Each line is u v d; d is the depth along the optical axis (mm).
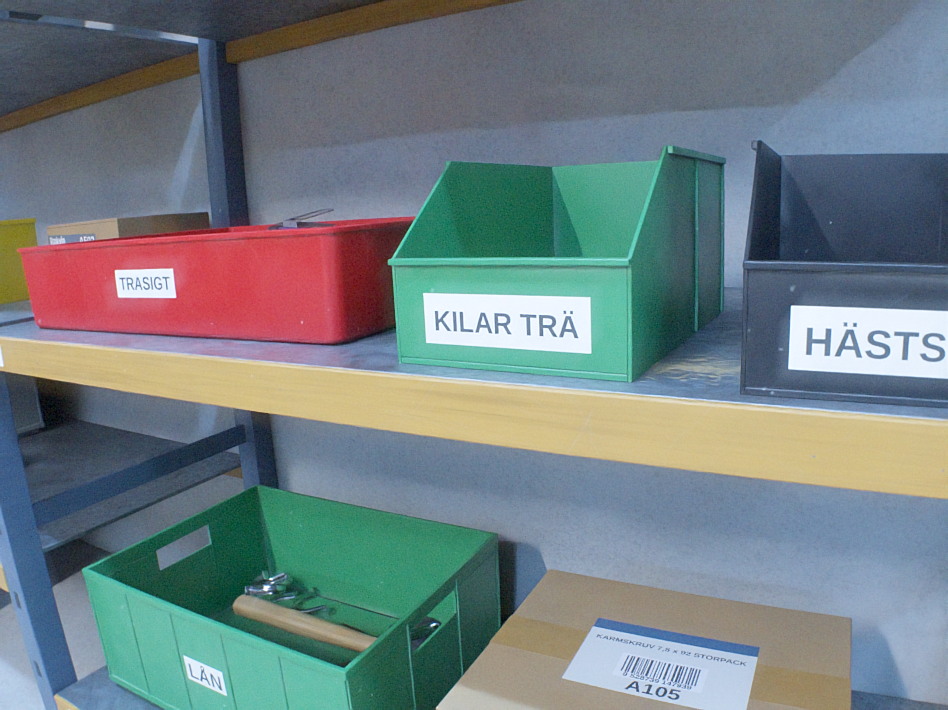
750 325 327
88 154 1227
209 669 695
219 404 497
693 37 698
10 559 756
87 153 1228
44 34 808
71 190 1276
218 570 966
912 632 707
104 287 614
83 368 580
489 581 839
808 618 605
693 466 337
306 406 454
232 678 679
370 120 912
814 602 757
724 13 677
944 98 595
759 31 665
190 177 1101
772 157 441
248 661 658
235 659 668
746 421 319
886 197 484
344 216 965
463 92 839
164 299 578
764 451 318
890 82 616
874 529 709
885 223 489
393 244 550
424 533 894
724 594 809
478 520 962
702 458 334
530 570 938
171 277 566
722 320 537
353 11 859
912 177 473
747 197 708
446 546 882
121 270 596
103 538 1481
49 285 656
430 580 907
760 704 501
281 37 923
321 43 924
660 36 714
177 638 712
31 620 771
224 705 699
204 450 1025
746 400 326
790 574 765
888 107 622
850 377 310
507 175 546
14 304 966
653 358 401
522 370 400
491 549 838
